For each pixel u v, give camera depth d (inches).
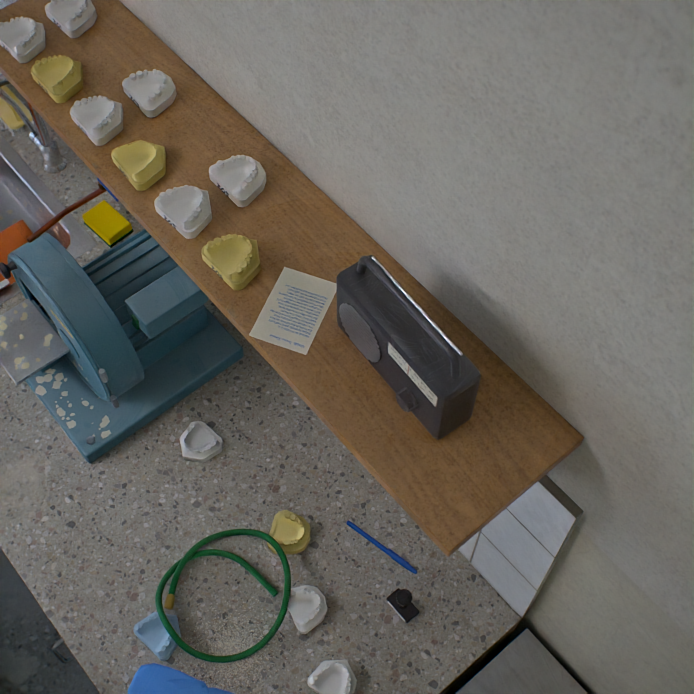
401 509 68.06
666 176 30.94
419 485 43.57
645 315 35.93
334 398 45.83
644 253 33.96
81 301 61.78
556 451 44.36
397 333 42.53
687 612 46.57
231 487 69.00
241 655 62.63
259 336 47.55
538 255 39.30
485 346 47.21
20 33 57.73
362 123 44.61
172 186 52.44
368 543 66.83
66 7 58.81
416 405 43.73
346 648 63.25
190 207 50.96
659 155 30.66
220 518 67.83
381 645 63.33
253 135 54.25
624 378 39.42
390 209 47.25
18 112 80.57
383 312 43.09
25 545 66.95
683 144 29.58
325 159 49.80
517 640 64.20
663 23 27.56
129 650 63.30
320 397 45.87
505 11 32.55
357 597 64.94
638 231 33.55
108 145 53.96
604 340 39.01
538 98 33.75
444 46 36.34
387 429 44.99
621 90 30.36
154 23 57.67
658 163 30.90
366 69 41.66
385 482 43.69
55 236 86.04
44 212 83.62
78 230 80.63
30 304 70.11
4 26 57.48
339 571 65.85
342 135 46.84
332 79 44.50
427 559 66.22
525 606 62.27
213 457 70.19
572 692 62.50
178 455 70.29
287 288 48.99
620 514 46.31
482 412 45.40
